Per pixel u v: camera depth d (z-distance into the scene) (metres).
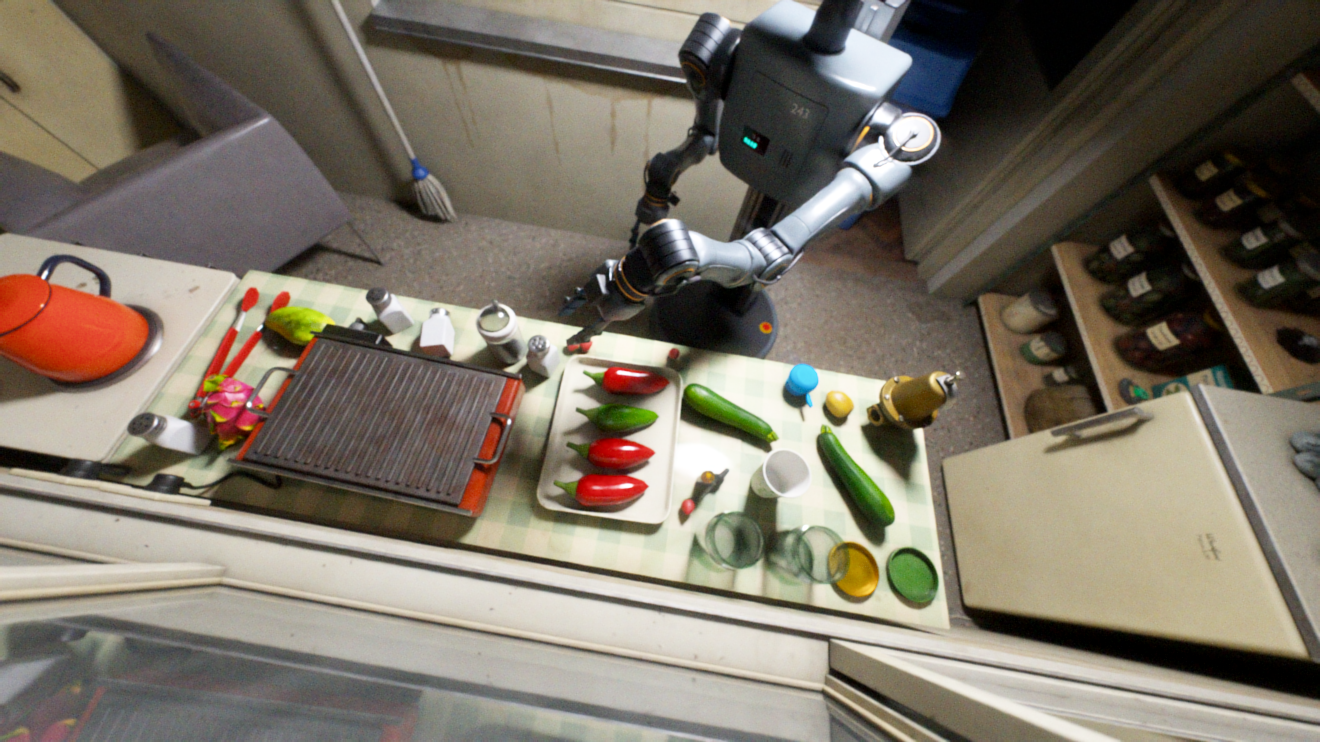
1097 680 0.500
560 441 0.753
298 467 0.628
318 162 1.927
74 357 0.697
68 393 0.738
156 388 0.759
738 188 1.684
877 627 0.602
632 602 0.507
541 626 0.489
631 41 1.308
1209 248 1.191
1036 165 1.516
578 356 0.806
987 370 1.903
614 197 1.832
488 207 2.015
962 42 1.513
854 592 0.682
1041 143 1.517
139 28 1.480
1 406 0.720
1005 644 0.758
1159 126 1.244
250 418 0.691
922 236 2.026
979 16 1.584
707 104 0.970
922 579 0.698
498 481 0.719
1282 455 0.862
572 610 0.499
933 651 0.500
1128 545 1.002
